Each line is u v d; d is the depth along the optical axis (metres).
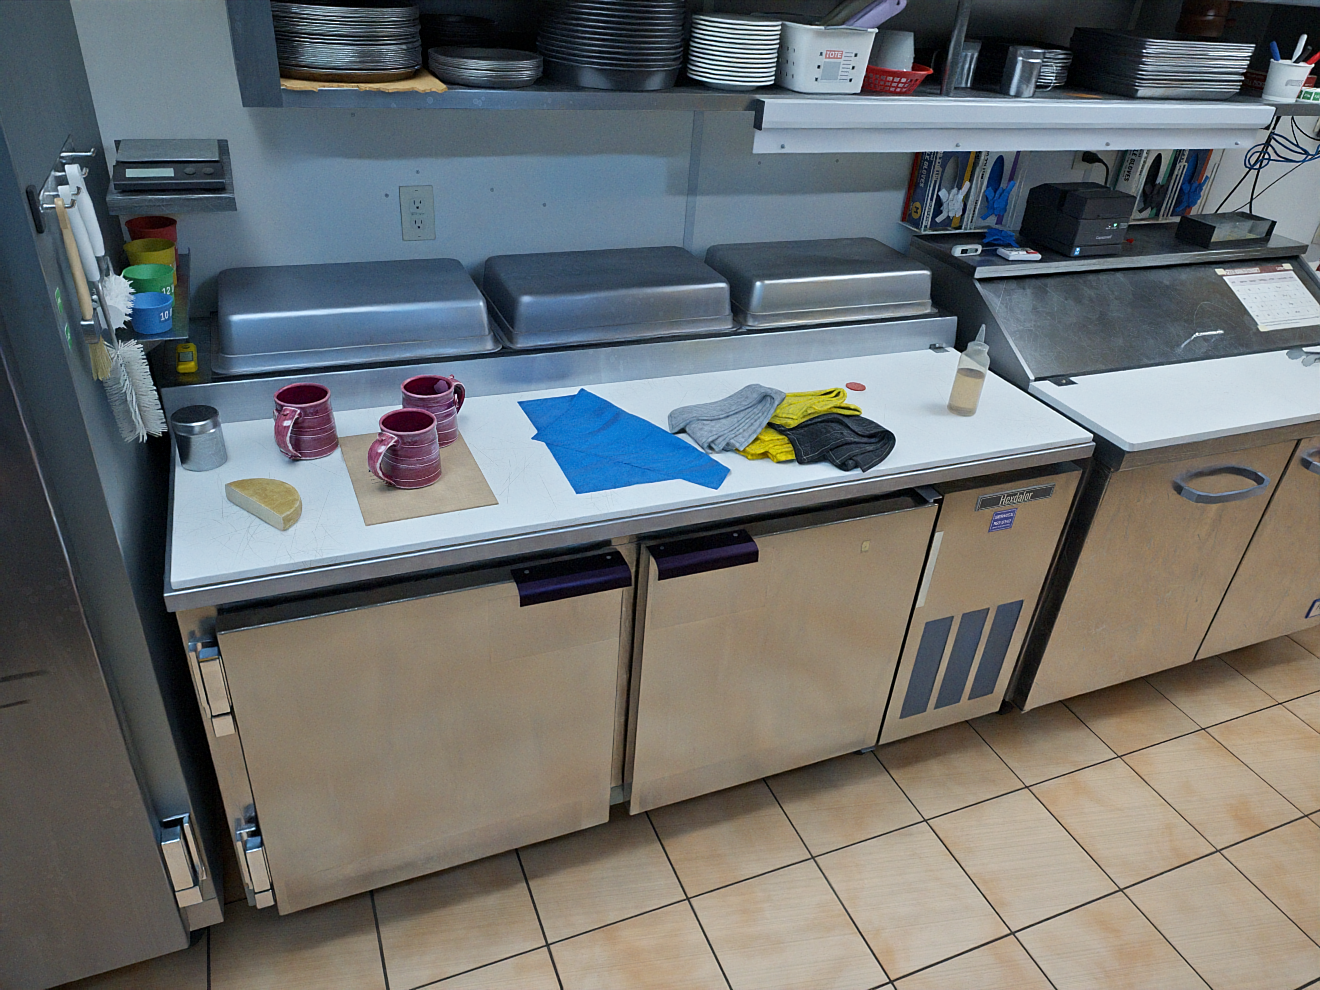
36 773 1.337
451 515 1.492
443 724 1.638
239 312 1.658
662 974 1.825
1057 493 1.982
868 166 2.357
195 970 1.763
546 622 1.611
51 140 1.236
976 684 2.238
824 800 2.223
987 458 1.836
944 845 2.142
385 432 1.495
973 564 1.993
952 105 1.833
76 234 1.194
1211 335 2.406
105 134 1.705
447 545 1.451
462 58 1.621
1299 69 2.197
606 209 2.147
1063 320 2.286
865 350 2.193
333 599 1.461
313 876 1.702
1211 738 2.502
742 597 1.769
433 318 1.783
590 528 1.532
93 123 1.621
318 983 1.759
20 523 1.153
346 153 1.877
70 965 1.541
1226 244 2.568
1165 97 2.099
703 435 1.734
